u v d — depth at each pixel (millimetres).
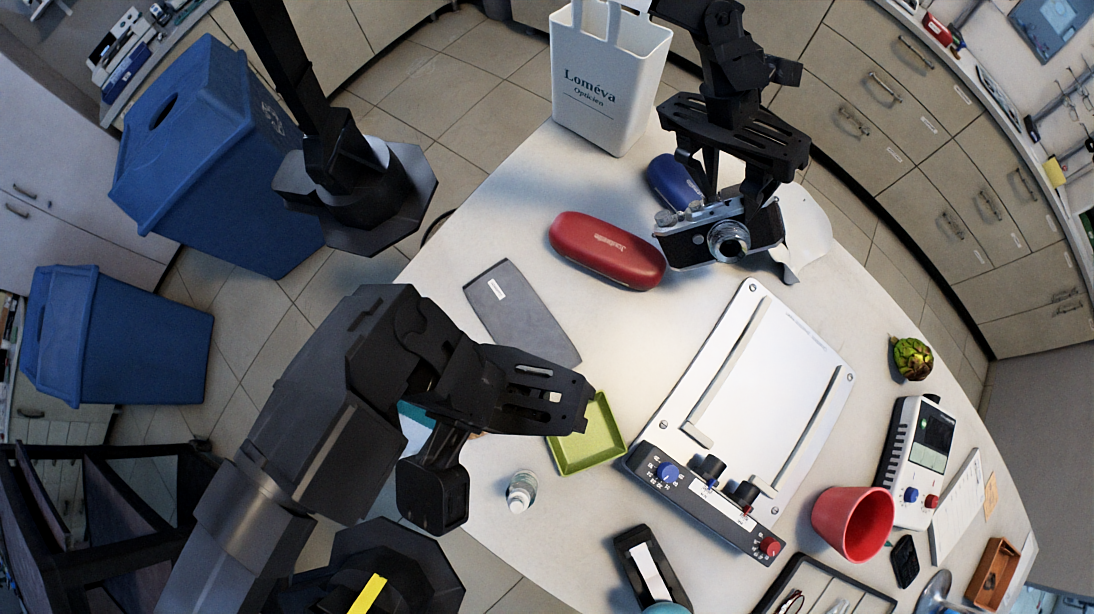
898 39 579
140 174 561
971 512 311
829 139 1139
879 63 707
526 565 410
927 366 353
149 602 455
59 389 521
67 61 459
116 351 790
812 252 464
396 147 546
